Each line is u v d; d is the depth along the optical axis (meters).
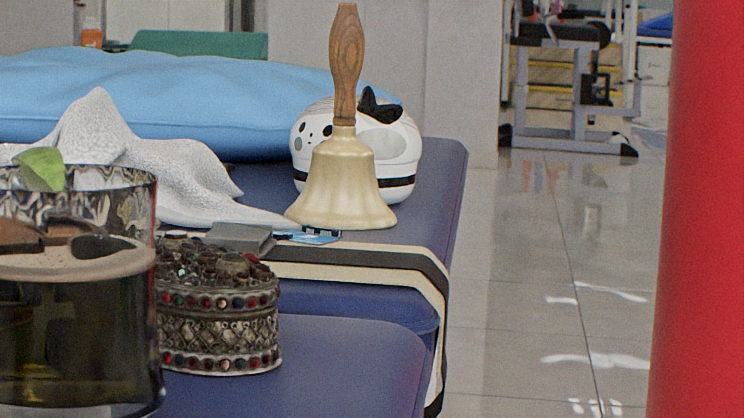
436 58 6.458
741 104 2.034
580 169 6.674
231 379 0.672
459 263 4.449
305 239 0.980
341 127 1.053
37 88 1.358
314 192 1.058
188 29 12.103
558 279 4.266
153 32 5.575
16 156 0.615
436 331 0.903
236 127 1.295
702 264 2.144
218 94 1.306
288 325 0.772
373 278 0.873
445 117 6.527
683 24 2.128
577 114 7.349
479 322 3.727
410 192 1.153
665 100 10.909
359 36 1.030
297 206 1.068
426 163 1.405
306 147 1.131
